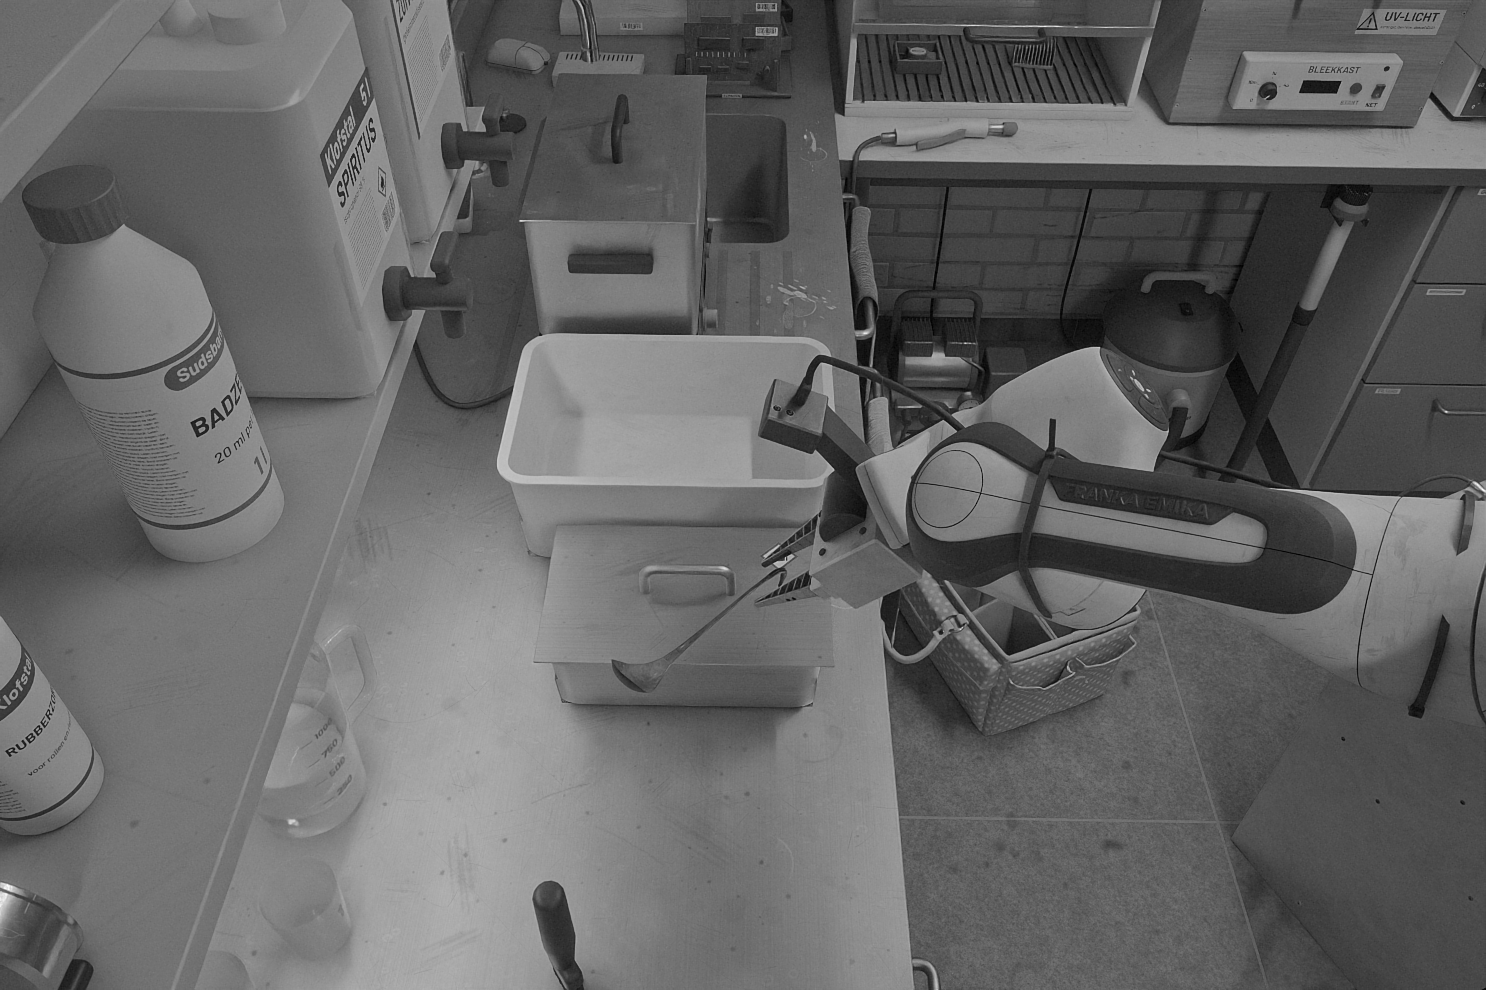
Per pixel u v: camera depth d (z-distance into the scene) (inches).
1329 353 91.86
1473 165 74.63
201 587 27.64
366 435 31.43
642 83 55.99
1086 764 82.20
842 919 37.48
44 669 25.93
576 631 41.28
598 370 51.46
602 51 81.65
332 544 28.76
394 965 36.32
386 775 41.04
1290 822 72.10
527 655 44.77
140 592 27.51
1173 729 84.30
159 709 25.21
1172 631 90.62
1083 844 77.88
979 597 89.83
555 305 50.55
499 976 36.11
